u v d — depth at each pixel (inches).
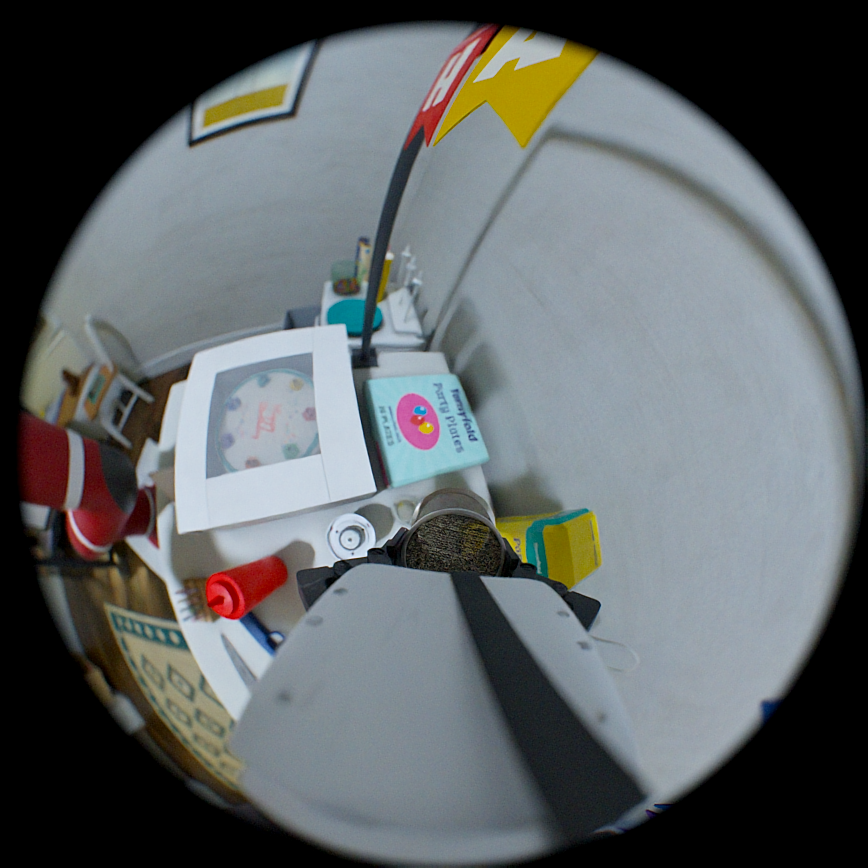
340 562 3.89
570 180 4.71
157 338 17.58
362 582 2.76
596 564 7.09
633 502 7.76
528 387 13.37
